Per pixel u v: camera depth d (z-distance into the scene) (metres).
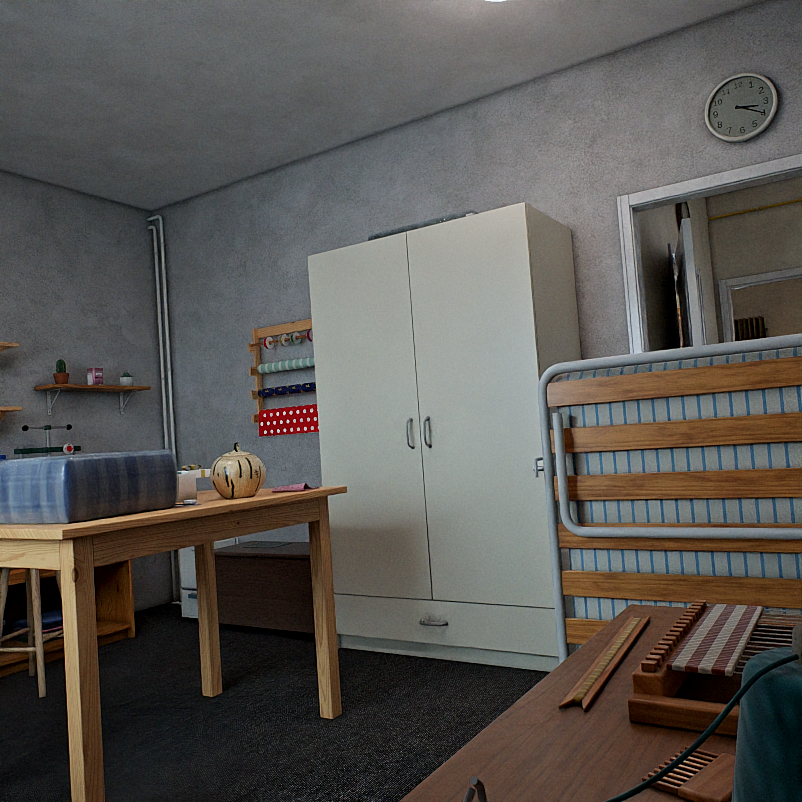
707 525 1.460
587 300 3.554
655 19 3.228
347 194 4.336
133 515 2.124
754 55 3.161
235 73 3.436
